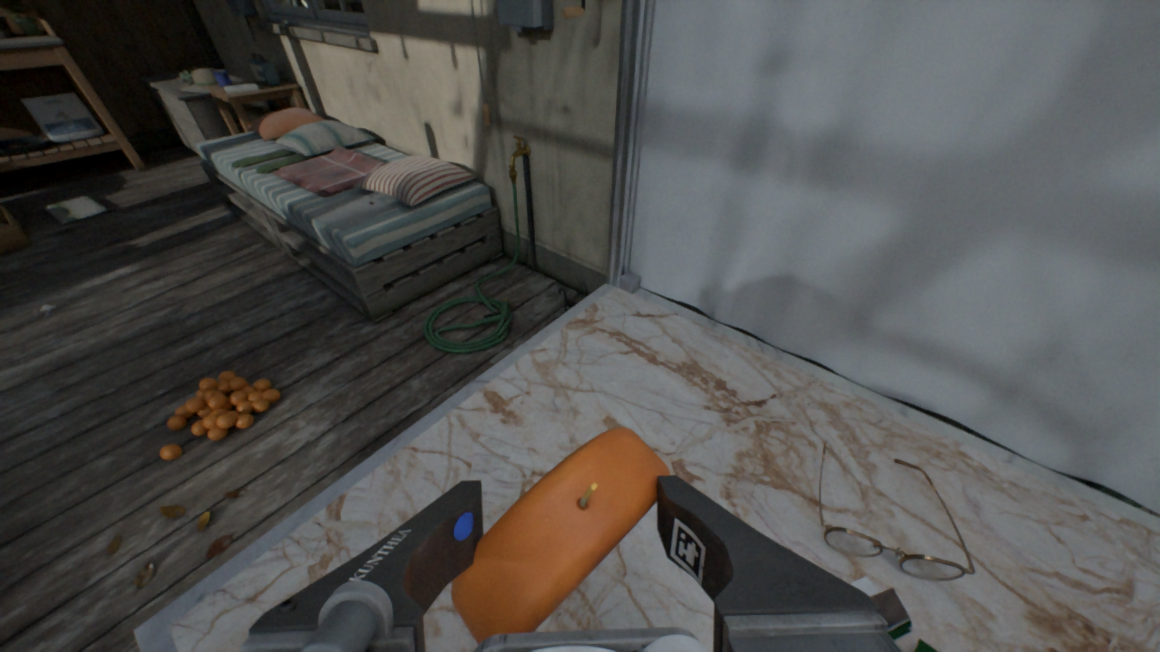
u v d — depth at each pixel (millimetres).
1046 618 393
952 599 405
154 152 3620
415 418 1487
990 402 528
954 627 388
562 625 388
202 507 1239
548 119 1662
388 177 1883
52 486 1288
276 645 100
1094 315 426
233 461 1355
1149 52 325
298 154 2347
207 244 2418
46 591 1071
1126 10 323
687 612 396
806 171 527
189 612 395
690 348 672
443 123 2112
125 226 2582
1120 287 404
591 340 686
